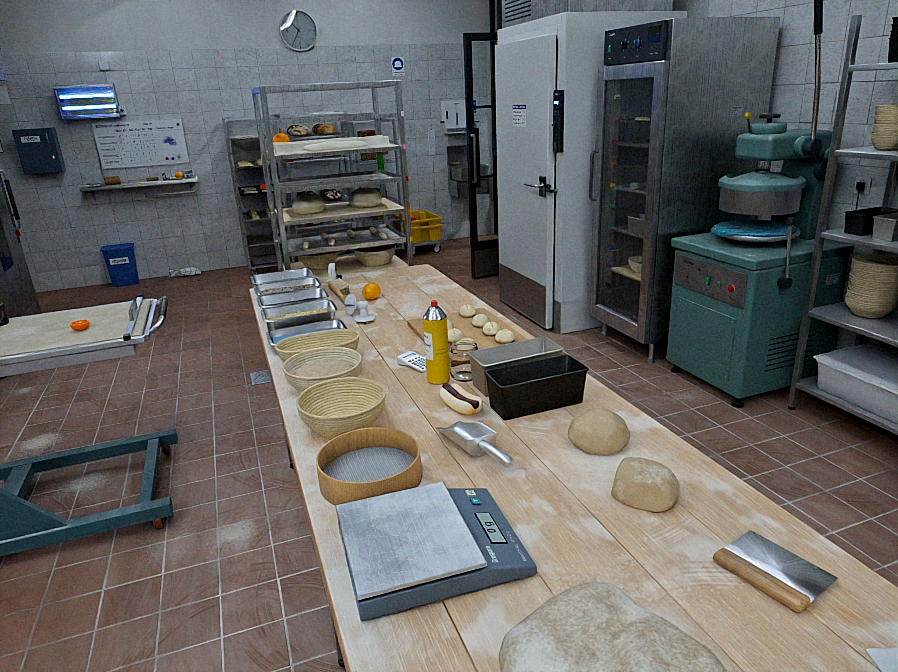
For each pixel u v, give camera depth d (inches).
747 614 37.64
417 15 264.30
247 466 121.23
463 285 228.48
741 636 36.18
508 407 60.63
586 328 180.61
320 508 49.50
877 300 115.34
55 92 225.40
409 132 278.88
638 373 151.68
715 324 133.53
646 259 145.61
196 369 167.43
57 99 226.35
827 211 116.62
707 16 157.95
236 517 106.39
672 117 134.44
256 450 126.82
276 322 85.54
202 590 90.71
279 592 89.70
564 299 174.74
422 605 39.56
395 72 268.53
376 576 38.75
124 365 172.49
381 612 38.30
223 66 245.36
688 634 36.49
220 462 123.12
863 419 126.48
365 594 37.46
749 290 123.39
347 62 260.64
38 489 117.33
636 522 46.05
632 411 61.72
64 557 98.98
